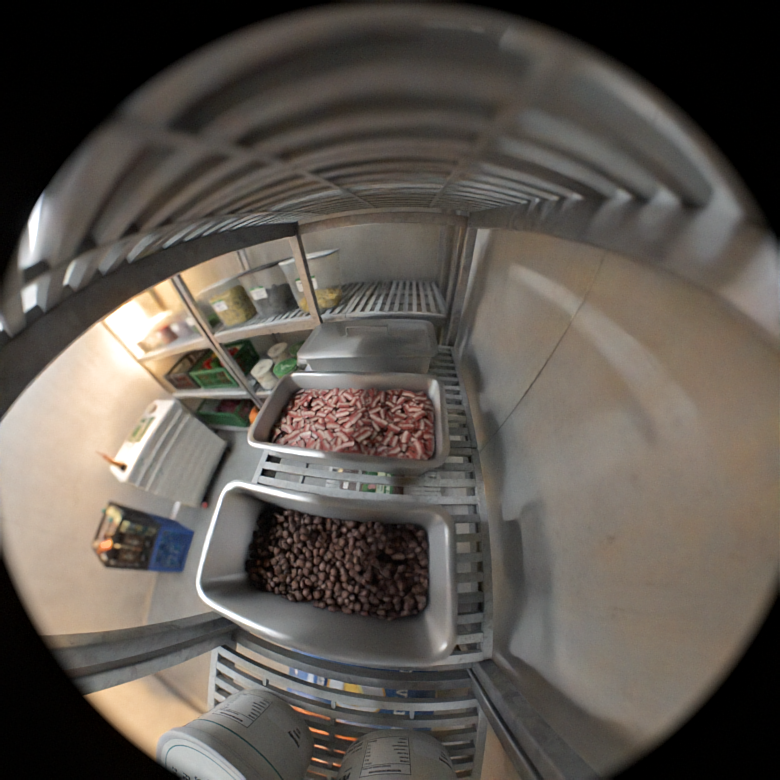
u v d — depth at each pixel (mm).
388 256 728
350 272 796
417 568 207
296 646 99
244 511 218
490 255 329
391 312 535
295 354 918
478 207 198
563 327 166
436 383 311
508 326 300
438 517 188
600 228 52
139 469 531
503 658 153
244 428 1302
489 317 380
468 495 319
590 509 122
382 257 733
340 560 220
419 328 424
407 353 358
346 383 341
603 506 108
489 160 52
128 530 410
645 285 62
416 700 105
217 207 67
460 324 626
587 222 59
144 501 685
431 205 229
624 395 98
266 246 637
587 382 140
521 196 100
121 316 465
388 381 330
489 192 118
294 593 179
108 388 468
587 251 105
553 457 189
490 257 331
